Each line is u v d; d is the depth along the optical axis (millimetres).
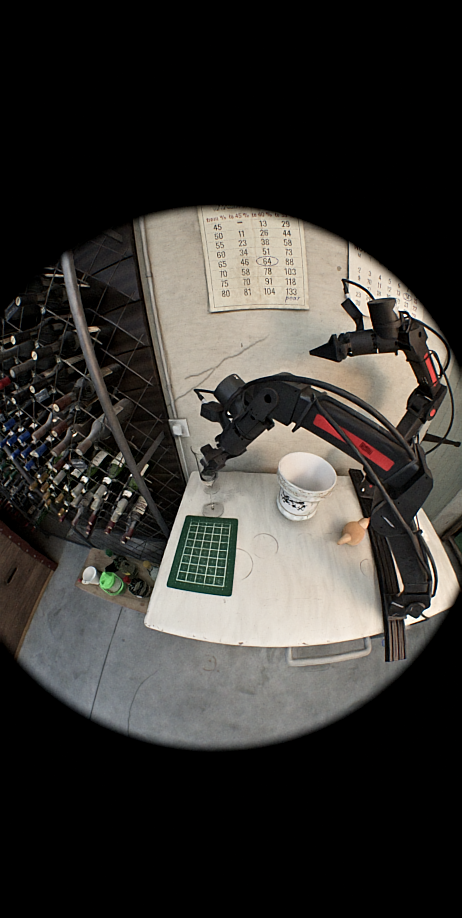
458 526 781
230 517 572
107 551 670
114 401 633
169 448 765
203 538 521
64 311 373
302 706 500
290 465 532
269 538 501
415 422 324
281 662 734
